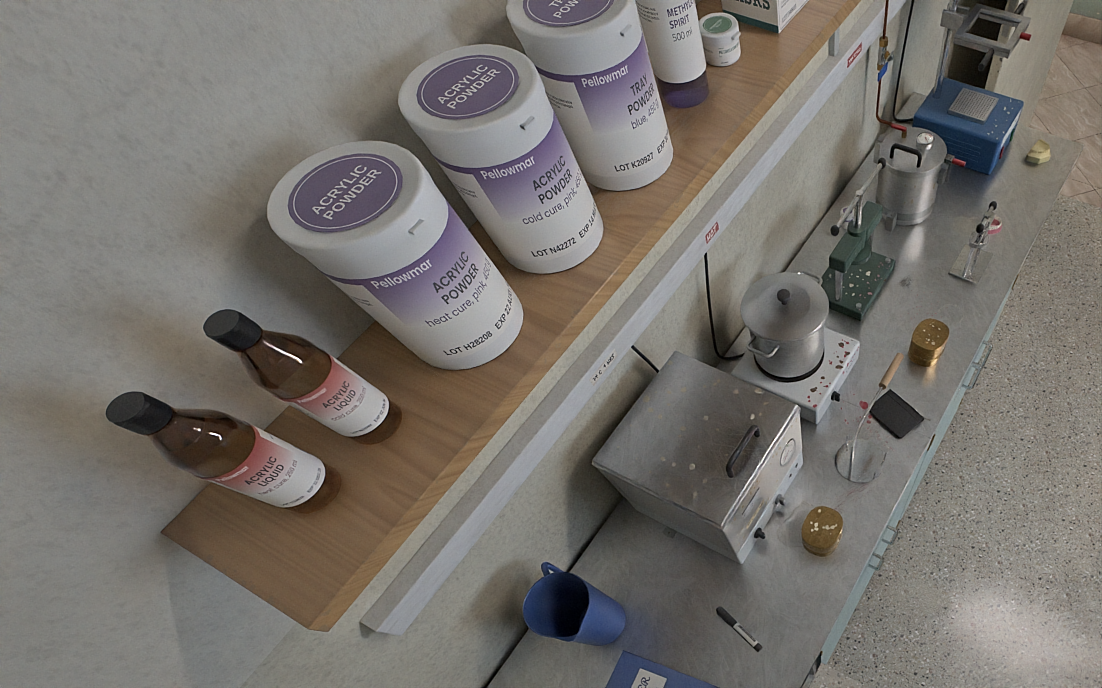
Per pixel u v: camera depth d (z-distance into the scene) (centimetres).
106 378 40.6
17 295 35.4
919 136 127.9
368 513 47.8
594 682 100.8
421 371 53.2
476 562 85.3
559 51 48.3
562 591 95.4
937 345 119.1
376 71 46.8
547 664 102.1
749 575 107.6
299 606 44.9
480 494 76.7
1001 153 144.5
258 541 47.0
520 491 87.0
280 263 46.8
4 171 32.9
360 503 48.2
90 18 33.2
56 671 45.6
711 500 87.6
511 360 53.5
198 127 39.1
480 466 77.2
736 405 94.0
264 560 46.4
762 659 101.7
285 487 44.0
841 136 133.3
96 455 42.0
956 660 187.1
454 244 44.7
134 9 34.5
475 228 60.0
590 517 109.0
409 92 45.0
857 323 129.6
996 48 122.9
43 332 37.0
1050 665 185.9
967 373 141.8
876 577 198.2
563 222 53.1
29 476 39.4
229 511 48.1
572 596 99.0
